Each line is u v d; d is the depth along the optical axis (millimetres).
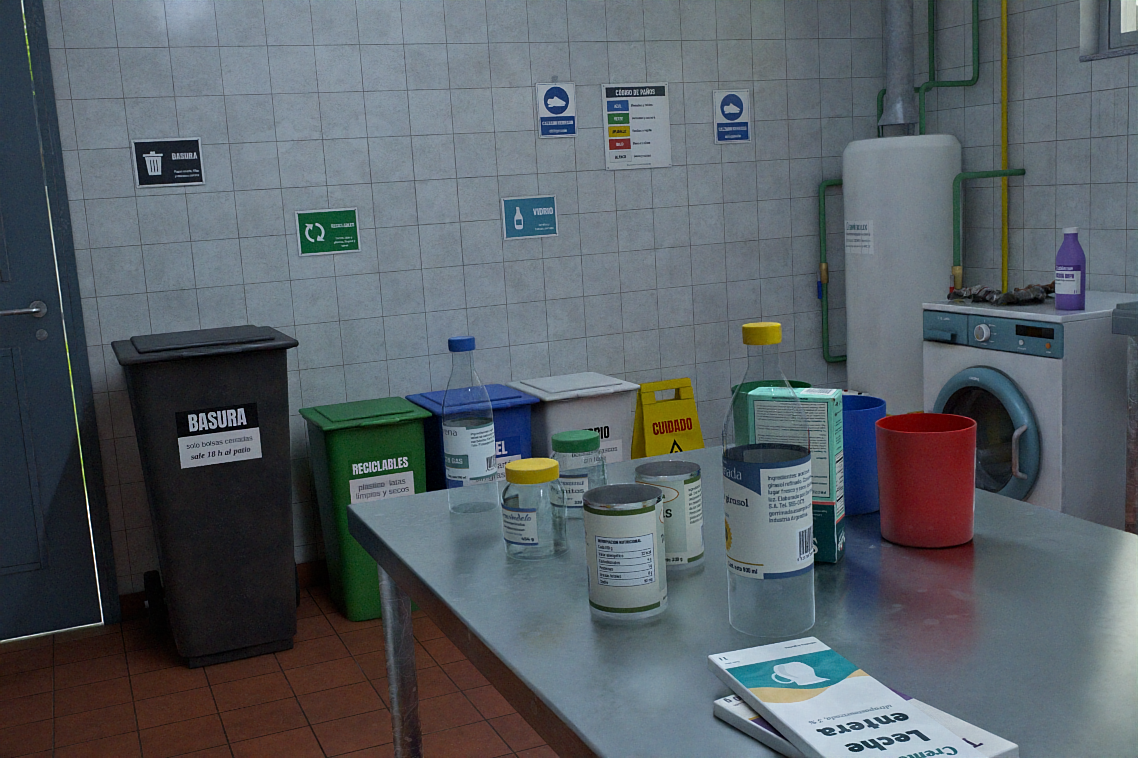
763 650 952
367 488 3666
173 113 3736
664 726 883
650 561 1102
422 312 4131
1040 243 4220
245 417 3353
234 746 2922
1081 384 3454
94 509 3786
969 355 3760
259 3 3794
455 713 3030
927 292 4308
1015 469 3512
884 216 4294
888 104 4395
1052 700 886
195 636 3408
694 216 4495
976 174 4158
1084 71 3954
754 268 4625
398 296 4090
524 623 1111
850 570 1201
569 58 4222
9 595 3721
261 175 3863
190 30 3725
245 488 3389
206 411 3308
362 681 3268
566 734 905
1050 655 966
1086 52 3974
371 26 3940
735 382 4657
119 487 3815
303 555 4076
